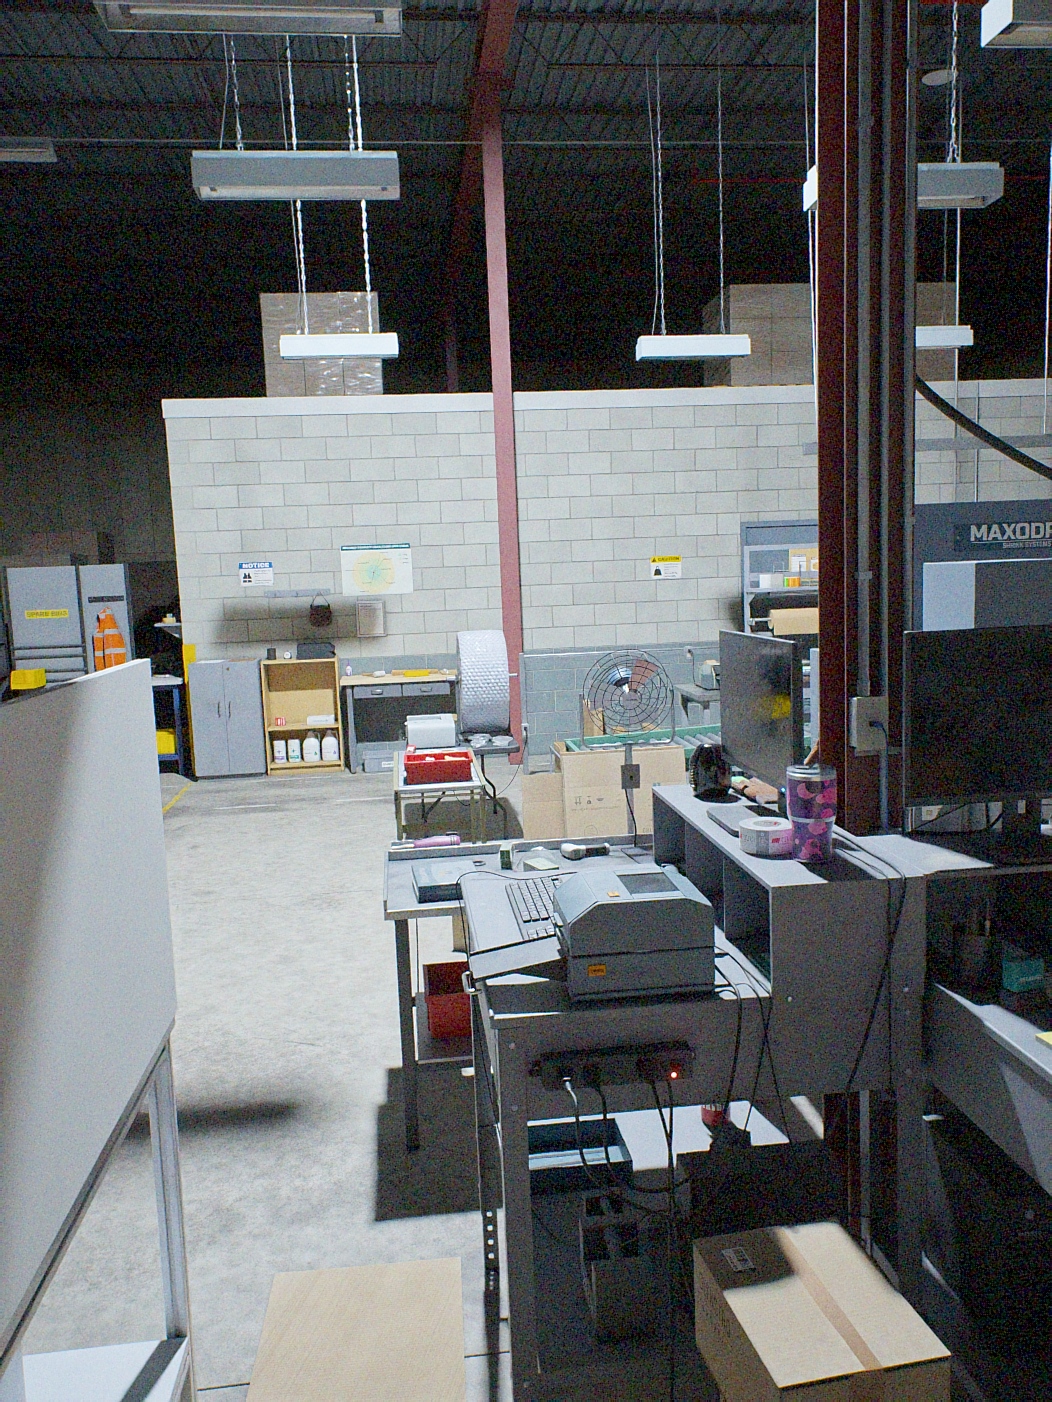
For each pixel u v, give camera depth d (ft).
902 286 7.456
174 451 32.305
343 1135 11.593
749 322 35.495
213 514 32.638
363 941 17.668
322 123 36.724
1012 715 6.615
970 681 6.560
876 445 7.564
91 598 37.188
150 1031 6.683
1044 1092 5.283
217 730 32.013
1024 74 35.366
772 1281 5.184
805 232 49.931
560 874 8.802
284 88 34.032
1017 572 10.848
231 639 33.123
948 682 6.545
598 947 6.146
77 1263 9.631
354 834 24.982
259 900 20.160
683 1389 7.880
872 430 7.549
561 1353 6.477
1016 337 65.529
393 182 14.307
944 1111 7.652
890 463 7.590
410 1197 10.398
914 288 7.467
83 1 28.666
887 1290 5.097
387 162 14.271
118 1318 8.892
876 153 7.332
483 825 19.020
